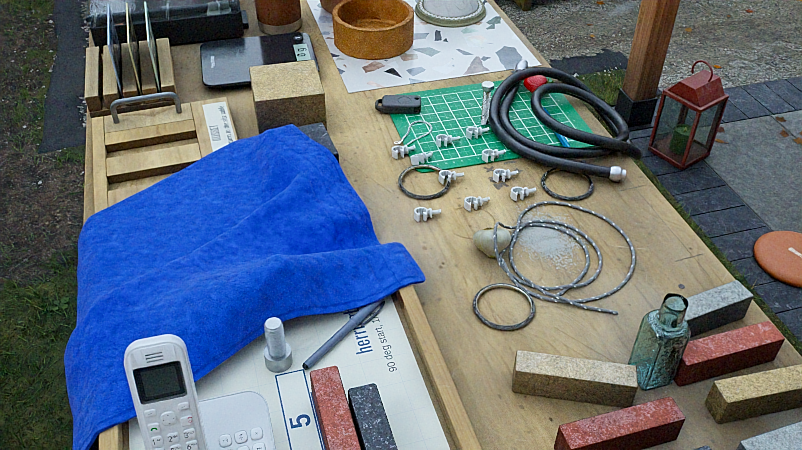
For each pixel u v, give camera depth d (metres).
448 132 1.213
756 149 2.659
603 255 1.007
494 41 1.444
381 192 1.101
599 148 1.153
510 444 0.791
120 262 0.946
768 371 0.815
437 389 0.805
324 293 0.887
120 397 0.780
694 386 0.848
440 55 1.402
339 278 0.904
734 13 3.456
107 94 1.220
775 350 0.860
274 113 1.154
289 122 1.171
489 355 0.879
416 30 1.474
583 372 0.812
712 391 0.810
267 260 0.867
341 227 0.988
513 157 1.164
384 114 1.254
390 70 1.359
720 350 0.836
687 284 0.968
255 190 1.054
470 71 1.359
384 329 0.891
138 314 0.845
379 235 1.032
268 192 1.042
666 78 3.017
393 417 0.800
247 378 0.836
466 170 1.142
